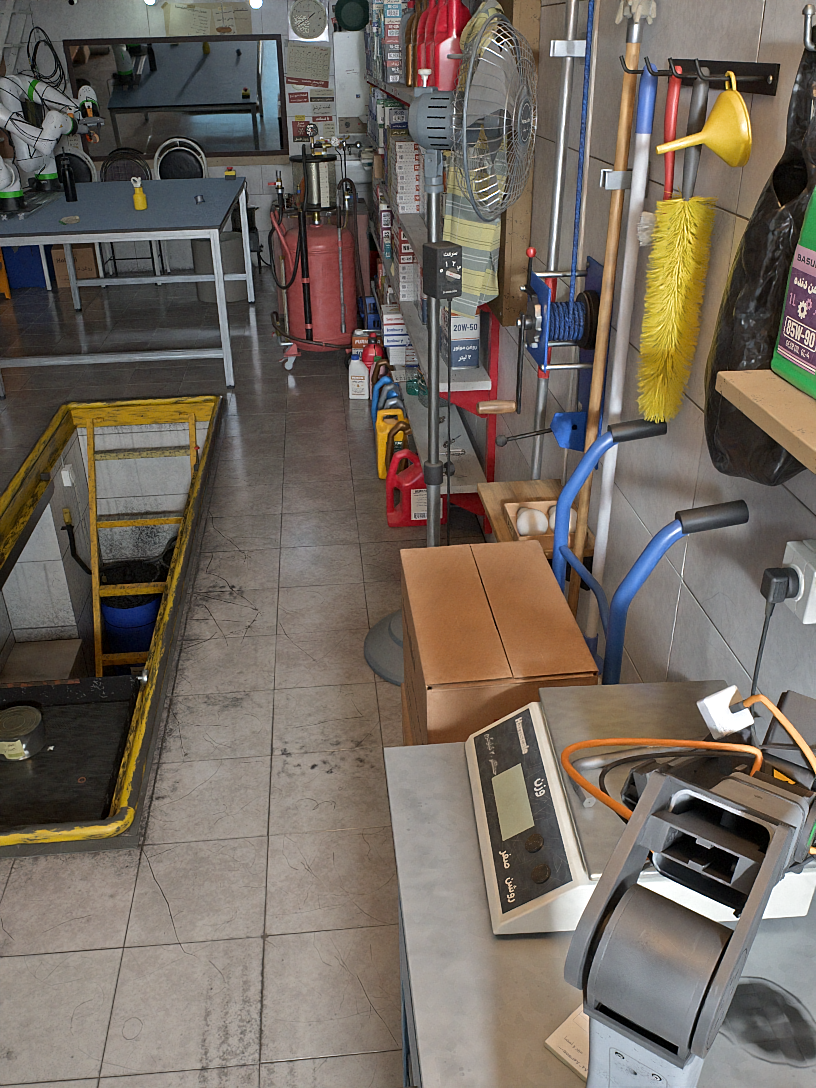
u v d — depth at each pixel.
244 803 2.267
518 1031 0.844
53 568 4.398
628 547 1.777
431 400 2.427
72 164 7.003
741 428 1.078
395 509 3.556
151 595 4.916
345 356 5.455
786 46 1.067
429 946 0.927
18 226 4.649
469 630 1.350
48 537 4.316
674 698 1.117
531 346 1.889
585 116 1.646
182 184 5.926
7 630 4.474
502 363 2.907
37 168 5.406
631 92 1.479
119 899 2.012
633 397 1.694
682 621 1.519
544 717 1.120
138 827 2.196
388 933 1.928
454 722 1.272
